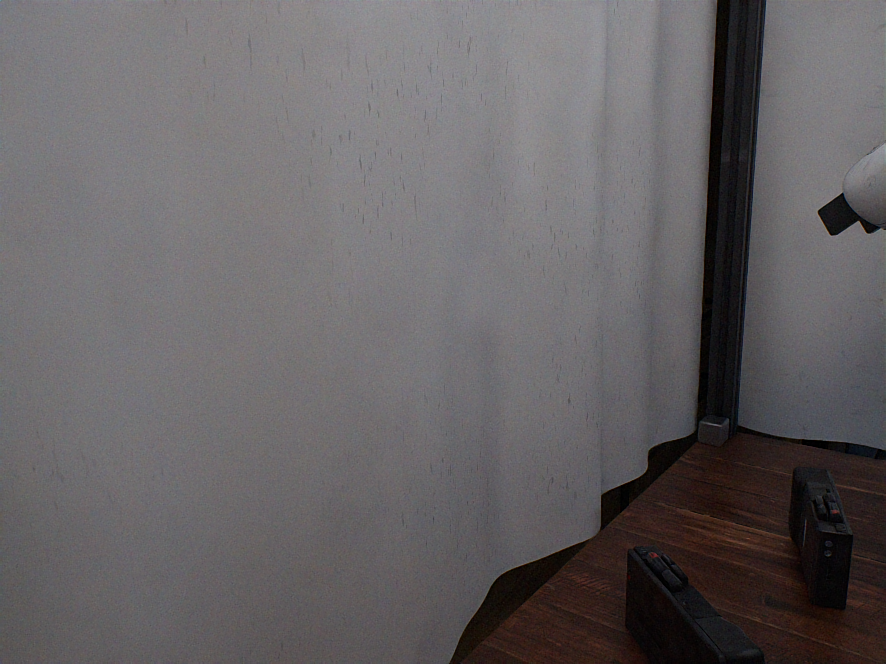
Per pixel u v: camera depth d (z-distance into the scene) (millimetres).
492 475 595
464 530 545
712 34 819
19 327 268
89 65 289
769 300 882
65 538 289
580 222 607
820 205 835
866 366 852
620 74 668
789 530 679
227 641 385
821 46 803
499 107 539
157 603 337
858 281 838
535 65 552
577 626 558
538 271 590
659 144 770
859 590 592
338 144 382
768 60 832
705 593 594
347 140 386
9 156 261
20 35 262
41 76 270
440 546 493
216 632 378
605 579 617
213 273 350
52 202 277
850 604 575
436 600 495
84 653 300
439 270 463
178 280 337
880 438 857
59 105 278
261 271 365
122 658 317
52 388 280
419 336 449
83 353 292
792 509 661
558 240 595
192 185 336
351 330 406
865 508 723
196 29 327
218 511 370
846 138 812
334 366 400
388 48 402
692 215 843
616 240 707
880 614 562
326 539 415
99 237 298
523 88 551
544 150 571
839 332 857
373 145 401
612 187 689
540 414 619
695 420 925
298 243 374
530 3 540
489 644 540
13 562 276
